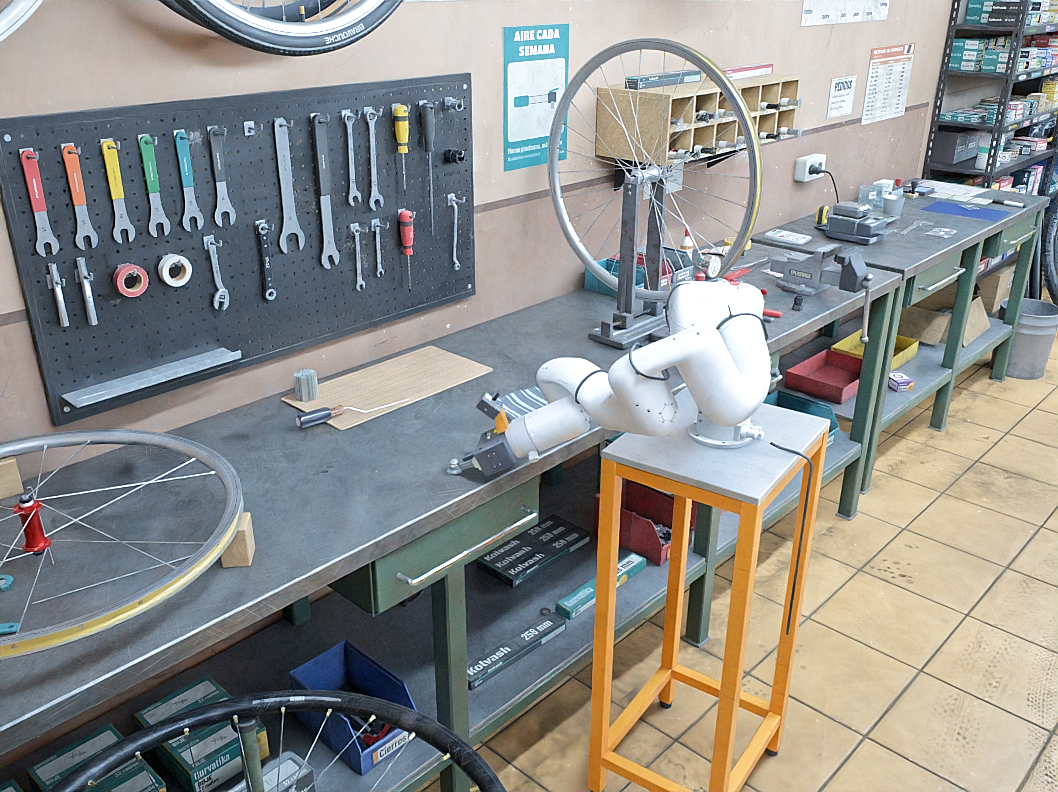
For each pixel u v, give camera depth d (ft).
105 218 5.712
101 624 4.155
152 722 6.270
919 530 10.712
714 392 4.930
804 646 8.877
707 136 8.927
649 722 7.982
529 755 7.642
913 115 14.033
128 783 5.802
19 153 5.257
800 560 6.833
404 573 5.523
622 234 7.759
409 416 6.665
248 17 5.350
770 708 7.456
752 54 10.428
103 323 5.891
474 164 7.870
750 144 6.908
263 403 6.858
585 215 9.124
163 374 6.038
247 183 6.335
